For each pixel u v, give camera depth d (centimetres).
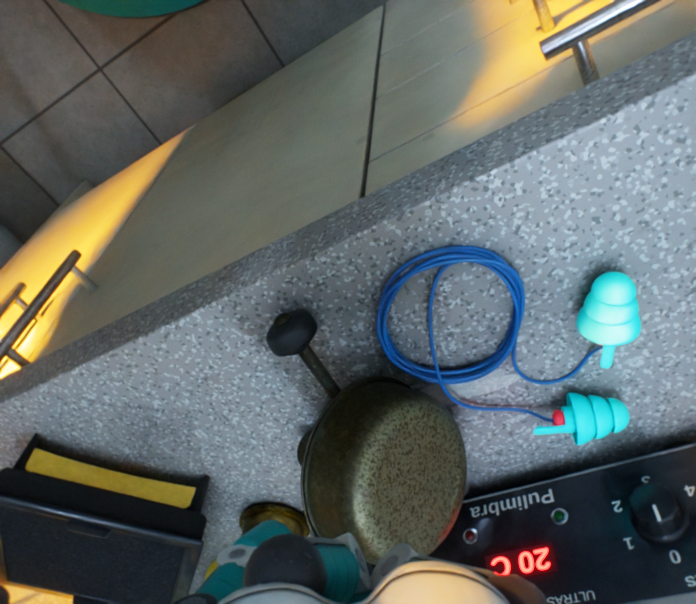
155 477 44.4
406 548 17.9
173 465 43.2
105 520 38.2
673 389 34.2
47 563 42.8
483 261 28.3
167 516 39.9
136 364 36.5
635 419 36.1
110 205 93.2
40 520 38.8
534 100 38.4
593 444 37.9
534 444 38.4
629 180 26.1
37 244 104.3
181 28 109.8
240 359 35.4
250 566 12.9
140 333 35.4
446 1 70.3
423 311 31.9
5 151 129.5
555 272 29.6
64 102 121.0
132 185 95.4
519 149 26.5
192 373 36.6
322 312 32.5
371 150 48.0
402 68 60.1
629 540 33.0
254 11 107.0
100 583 44.2
